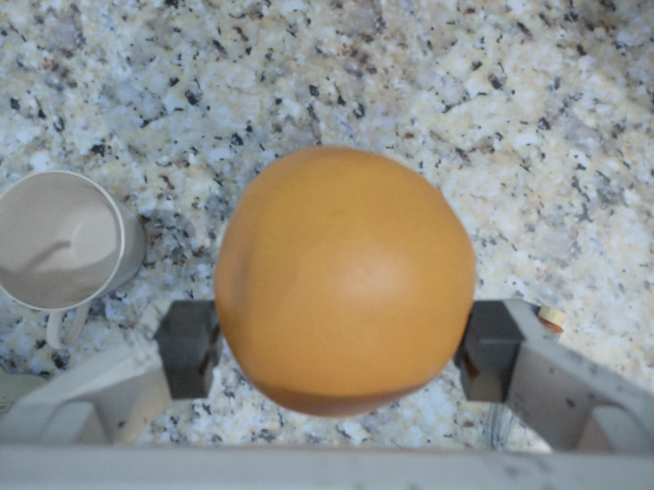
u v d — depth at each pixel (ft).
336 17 1.173
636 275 1.123
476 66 1.156
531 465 0.174
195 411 1.144
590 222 1.131
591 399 0.243
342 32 1.171
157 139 1.175
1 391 0.993
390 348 0.234
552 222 1.134
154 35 1.187
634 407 0.226
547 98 1.147
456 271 0.248
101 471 0.175
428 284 0.233
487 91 1.153
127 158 1.176
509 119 1.148
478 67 1.156
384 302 0.226
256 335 0.251
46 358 1.161
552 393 0.266
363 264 0.224
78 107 1.185
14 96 1.192
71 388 0.249
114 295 1.162
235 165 1.166
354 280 0.223
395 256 0.227
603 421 0.219
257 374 0.265
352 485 0.166
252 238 0.263
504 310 0.309
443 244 0.244
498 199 1.141
